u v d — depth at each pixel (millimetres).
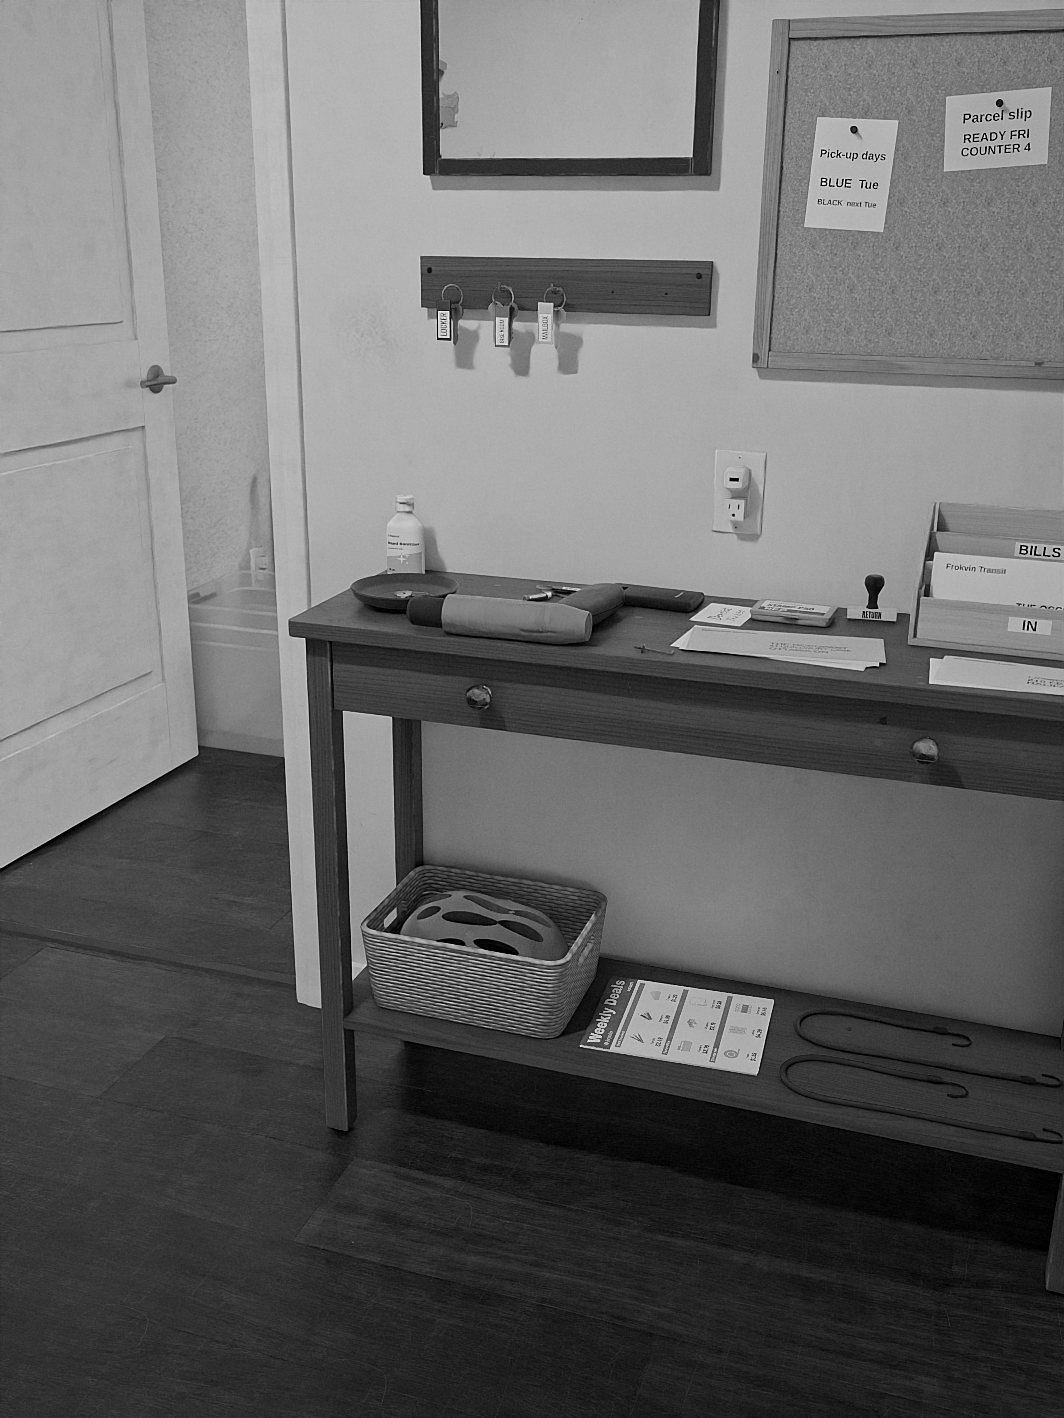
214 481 3814
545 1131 2100
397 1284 1791
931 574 1764
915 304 1770
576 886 2202
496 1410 1602
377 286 2004
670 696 1709
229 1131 2092
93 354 2987
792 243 1795
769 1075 1897
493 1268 1821
